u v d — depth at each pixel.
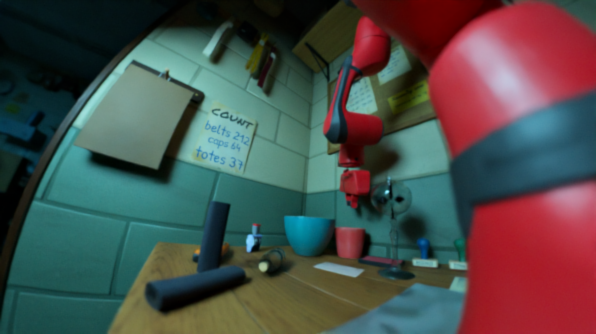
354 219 0.579
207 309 0.124
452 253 0.321
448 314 0.107
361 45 0.360
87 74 1.705
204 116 0.557
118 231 0.312
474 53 0.064
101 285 0.249
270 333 0.106
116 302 0.259
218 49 0.655
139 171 0.381
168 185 0.430
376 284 0.228
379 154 0.581
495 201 0.055
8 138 0.939
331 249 0.589
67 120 0.256
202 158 0.522
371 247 0.494
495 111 0.056
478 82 0.064
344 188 0.525
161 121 0.409
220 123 0.591
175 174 0.451
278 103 0.854
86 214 0.268
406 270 0.298
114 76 0.357
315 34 0.883
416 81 0.520
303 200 0.815
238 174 0.606
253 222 0.599
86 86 1.796
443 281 0.213
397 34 0.142
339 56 1.017
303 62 1.158
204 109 0.563
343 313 0.144
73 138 0.271
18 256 0.140
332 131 0.389
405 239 0.423
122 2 0.967
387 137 0.574
